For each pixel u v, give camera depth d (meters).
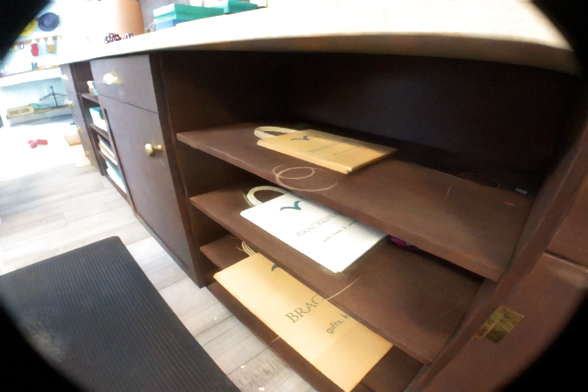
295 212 0.598
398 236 0.274
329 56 0.614
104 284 0.940
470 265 0.229
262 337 0.688
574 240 0.146
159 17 0.491
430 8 0.146
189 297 0.919
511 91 0.399
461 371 0.242
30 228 1.232
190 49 0.478
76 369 0.624
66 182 1.732
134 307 0.857
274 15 0.228
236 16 0.261
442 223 0.277
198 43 0.327
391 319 0.361
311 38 0.226
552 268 0.160
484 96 0.431
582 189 0.136
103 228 1.272
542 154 0.399
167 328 0.793
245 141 0.532
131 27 0.779
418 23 0.154
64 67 1.412
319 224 0.557
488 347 0.213
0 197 1.504
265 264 0.694
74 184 1.707
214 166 0.684
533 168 0.416
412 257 0.483
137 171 0.890
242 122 0.686
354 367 0.447
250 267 0.683
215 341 0.768
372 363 0.453
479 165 0.440
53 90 3.313
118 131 0.896
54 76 3.192
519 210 0.302
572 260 0.153
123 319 0.809
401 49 0.323
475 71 0.426
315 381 0.579
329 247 0.488
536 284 0.171
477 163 0.449
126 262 1.059
